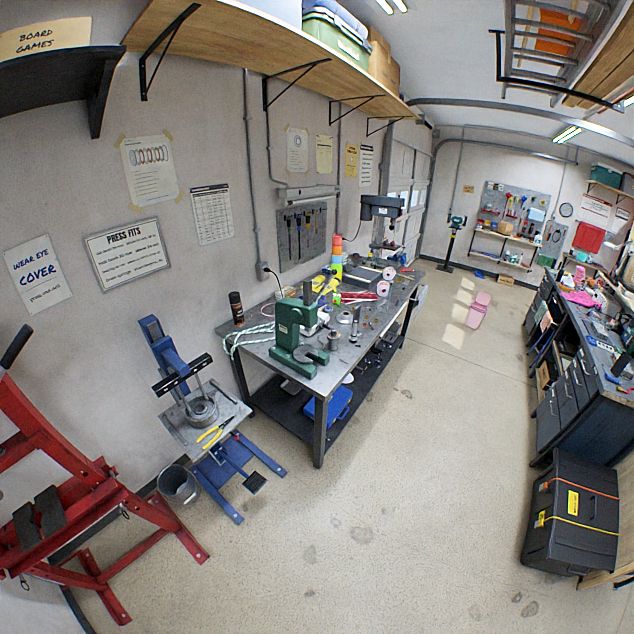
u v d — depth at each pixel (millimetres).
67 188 571
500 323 2859
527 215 3322
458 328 2789
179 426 959
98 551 815
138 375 1030
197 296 1185
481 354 2366
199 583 822
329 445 1441
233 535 1086
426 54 1252
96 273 750
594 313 1403
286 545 1056
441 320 2947
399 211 1812
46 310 631
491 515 1063
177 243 1003
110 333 869
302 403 1728
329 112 1452
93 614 450
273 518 1189
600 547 421
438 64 1375
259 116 1069
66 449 514
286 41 613
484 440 1532
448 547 962
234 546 1032
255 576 897
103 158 630
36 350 621
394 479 1376
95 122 501
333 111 1484
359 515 1197
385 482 1364
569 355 1520
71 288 693
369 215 1978
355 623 675
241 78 893
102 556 797
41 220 535
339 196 1670
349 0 740
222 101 885
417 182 3432
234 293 1267
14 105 267
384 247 1980
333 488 1350
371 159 2149
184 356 1229
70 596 466
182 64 668
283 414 1646
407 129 2647
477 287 3800
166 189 871
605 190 2210
